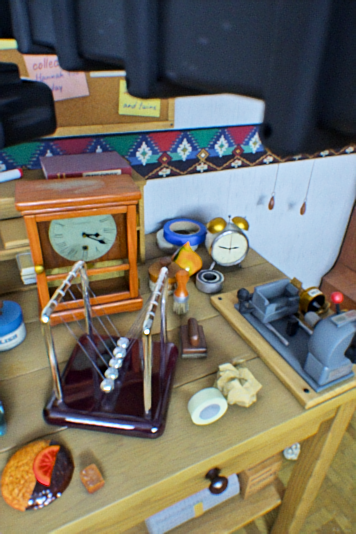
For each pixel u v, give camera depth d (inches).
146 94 5.11
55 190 24.88
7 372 25.00
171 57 4.72
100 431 21.46
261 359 26.79
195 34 4.27
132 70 5.02
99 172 30.39
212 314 30.90
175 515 38.23
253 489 39.50
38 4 7.77
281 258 55.50
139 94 5.12
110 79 32.68
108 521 20.53
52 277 26.78
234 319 29.51
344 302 58.77
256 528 44.22
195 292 33.37
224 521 37.93
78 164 31.20
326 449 31.83
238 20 3.75
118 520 20.97
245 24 3.70
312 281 61.97
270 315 27.84
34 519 17.70
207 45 4.18
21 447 20.66
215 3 3.92
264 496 40.12
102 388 21.85
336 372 23.71
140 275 35.28
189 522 37.74
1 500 18.34
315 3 2.78
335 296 22.01
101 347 25.92
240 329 28.61
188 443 21.24
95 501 18.47
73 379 23.51
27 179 31.29
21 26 8.38
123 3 4.75
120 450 20.74
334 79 3.07
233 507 39.08
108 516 18.78
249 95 3.95
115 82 32.98
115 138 35.80
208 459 20.56
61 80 30.96
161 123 36.51
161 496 21.83
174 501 22.91
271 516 45.37
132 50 4.89
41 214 24.14
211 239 34.57
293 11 2.91
